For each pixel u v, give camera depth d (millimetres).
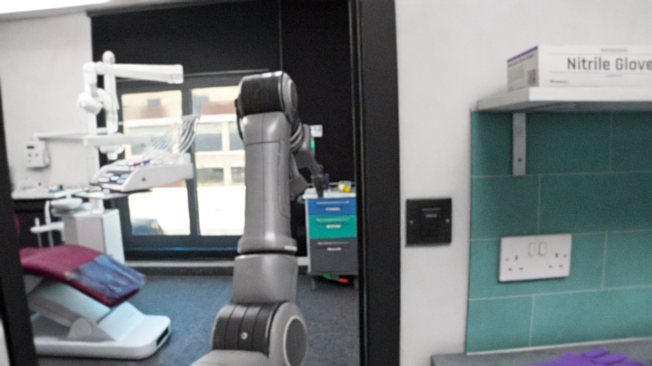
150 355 2440
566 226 740
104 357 2382
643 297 754
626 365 650
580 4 698
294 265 472
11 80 3851
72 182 3964
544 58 547
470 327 765
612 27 702
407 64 718
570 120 717
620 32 703
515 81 636
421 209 738
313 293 3523
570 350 749
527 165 728
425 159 737
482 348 770
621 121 715
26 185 3977
